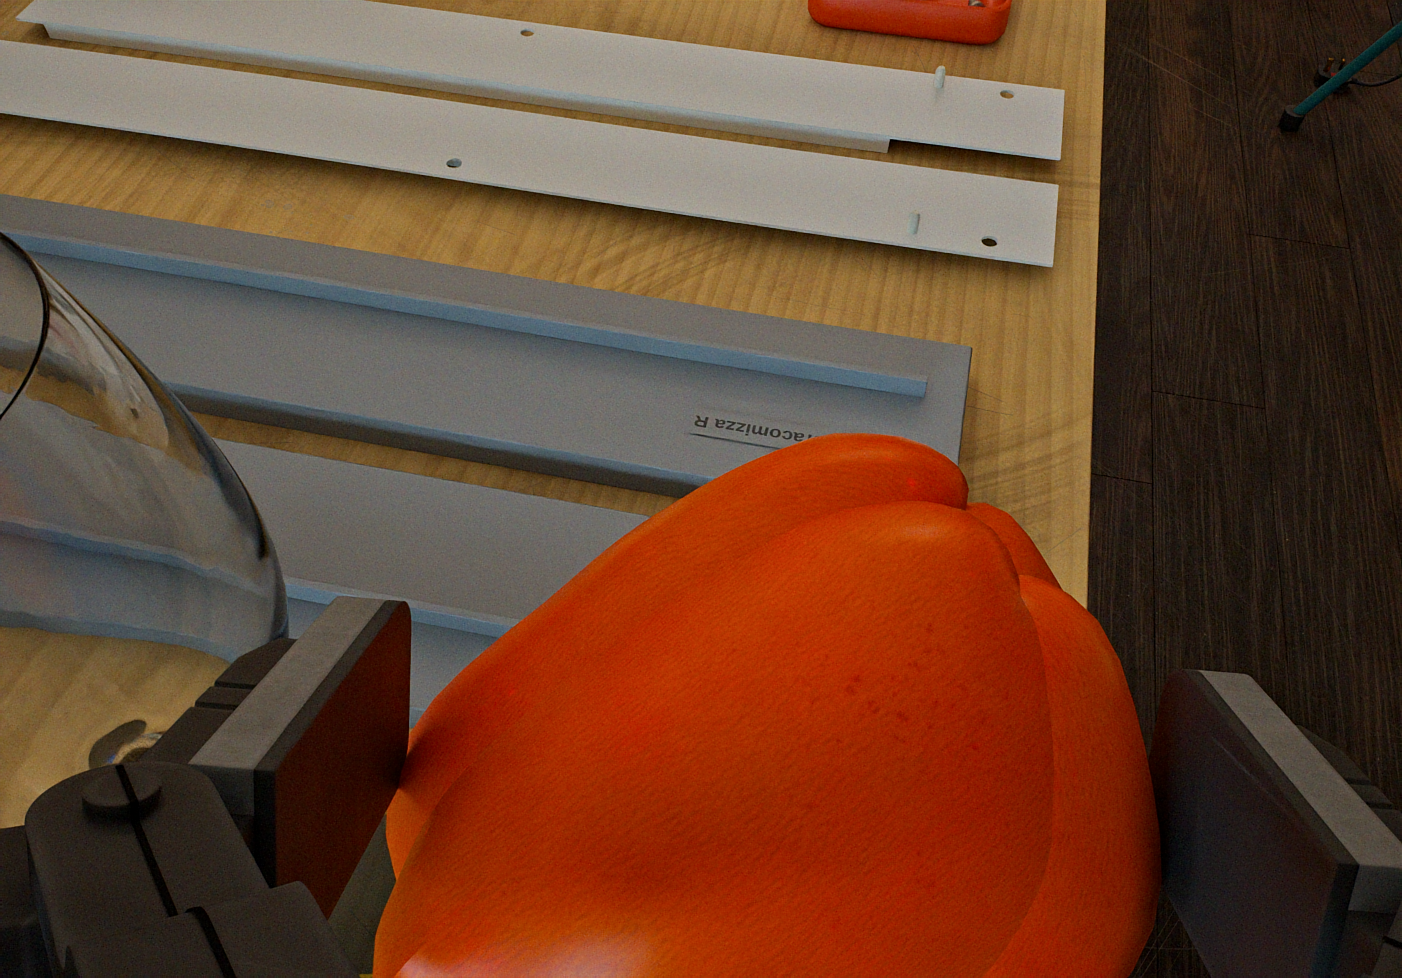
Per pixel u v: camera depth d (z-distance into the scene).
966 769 0.103
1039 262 0.484
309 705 0.100
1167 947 1.073
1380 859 0.090
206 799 0.084
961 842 0.102
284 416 0.436
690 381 0.436
